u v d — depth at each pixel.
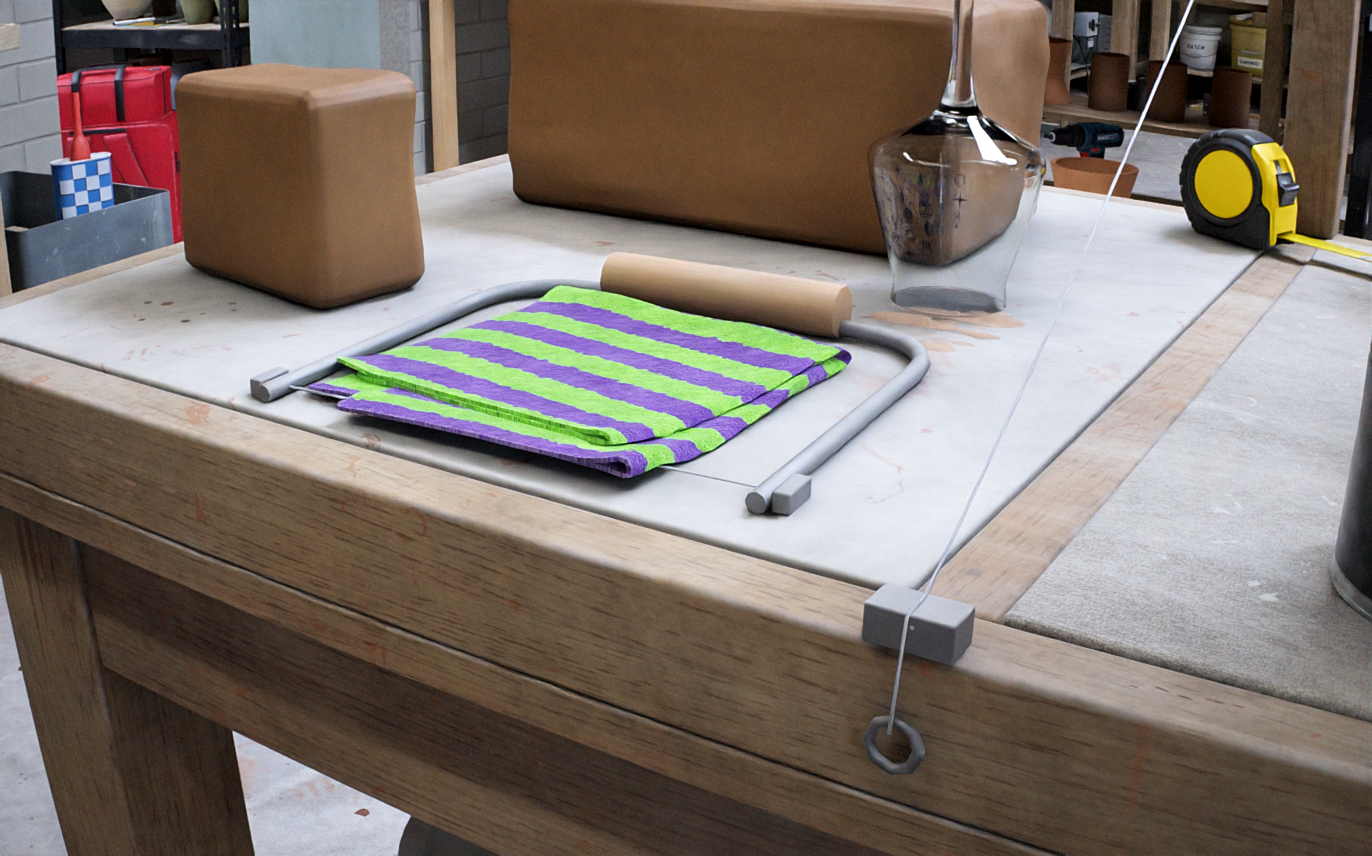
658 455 0.508
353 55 3.600
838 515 0.484
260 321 0.683
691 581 0.444
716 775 0.460
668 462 0.512
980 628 0.418
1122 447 0.549
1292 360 0.647
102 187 2.200
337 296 0.692
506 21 3.625
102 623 0.703
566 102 0.867
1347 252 0.814
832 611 0.427
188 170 0.738
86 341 0.657
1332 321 0.709
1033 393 0.598
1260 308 0.733
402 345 0.648
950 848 0.420
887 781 0.424
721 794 0.462
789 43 0.776
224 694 0.659
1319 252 0.848
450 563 0.493
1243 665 0.392
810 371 0.596
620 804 0.538
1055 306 0.717
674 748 0.466
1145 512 0.488
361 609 0.528
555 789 0.555
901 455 0.533
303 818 1.519
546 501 0.497
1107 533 0.473
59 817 0.804
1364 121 2.852
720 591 0.438
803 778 0.442
